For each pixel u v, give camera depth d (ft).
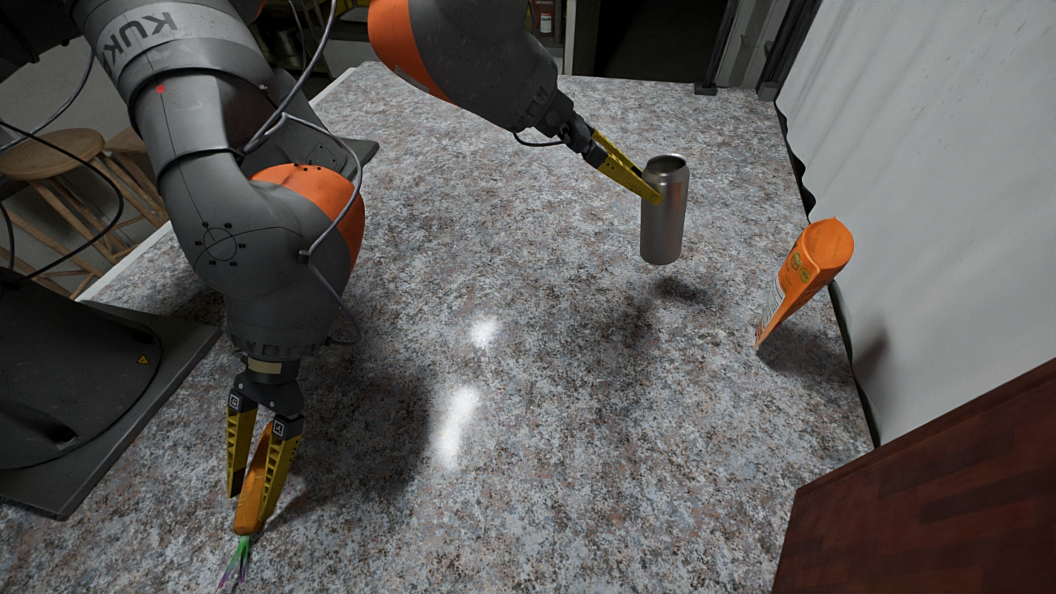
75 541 1.614
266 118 1.399
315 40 9.405
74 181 5.612
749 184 2.924
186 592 1.497
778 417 1.843
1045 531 0.681
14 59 1.293
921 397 1.631
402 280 2.440
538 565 1.517
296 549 1.573
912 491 1.021
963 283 1.477
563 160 3.186
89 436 1.801
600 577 1.488
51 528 1.646
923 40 1.991
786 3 6.651
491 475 1.723
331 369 2.070
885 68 2.224
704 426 1.828
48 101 5.215
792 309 1.745
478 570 1.513
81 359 1.753
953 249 1.577
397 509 1.651
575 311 2.255
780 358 2.032
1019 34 1.454
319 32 9.054
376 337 2.185
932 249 1.706
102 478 1.764
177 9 1.172
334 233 1.310
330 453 1.802
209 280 1.176
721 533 1.564
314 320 1.403
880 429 2.364
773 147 3.212
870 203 2.131
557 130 1.641
